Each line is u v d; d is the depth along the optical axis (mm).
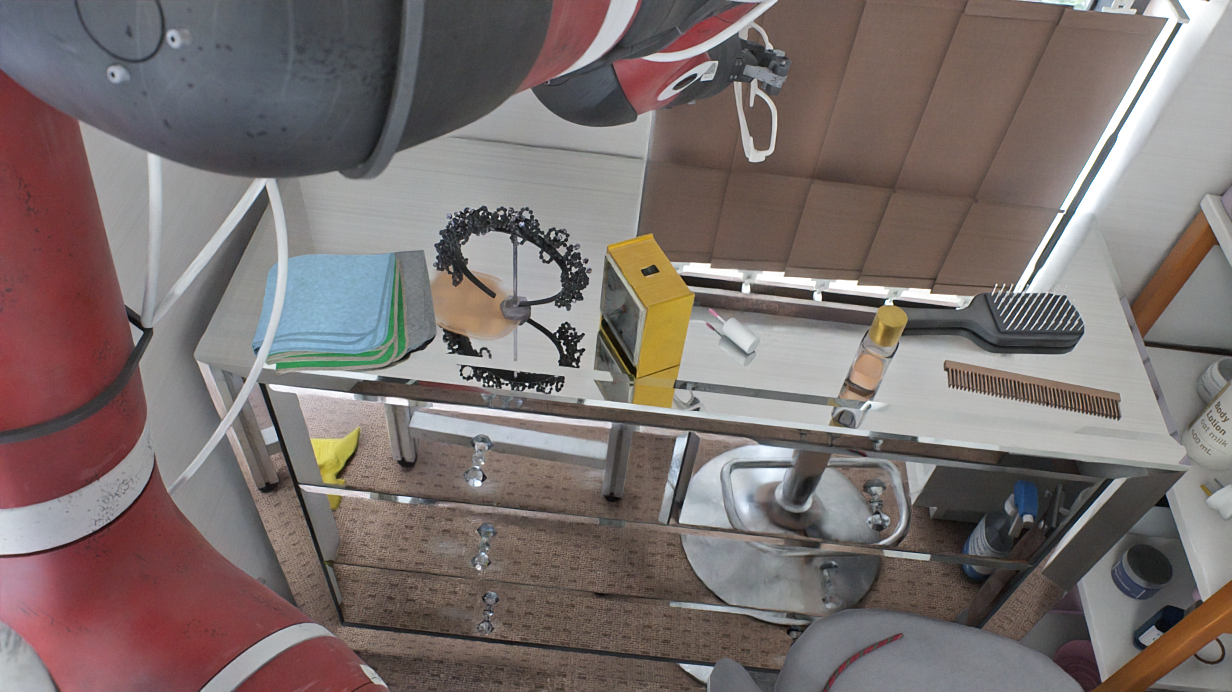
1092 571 1369
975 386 987
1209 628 1073
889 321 902
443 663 1577
